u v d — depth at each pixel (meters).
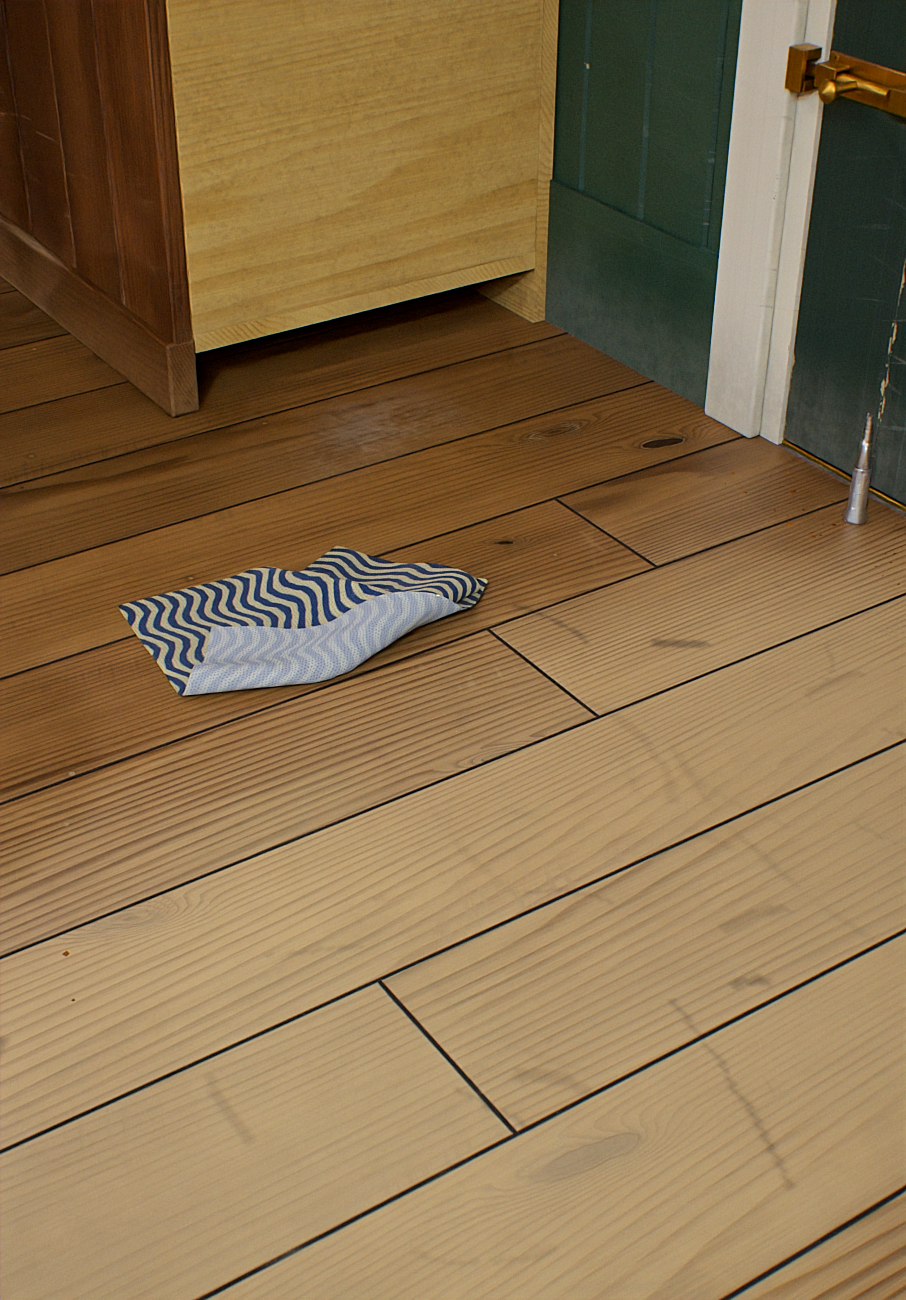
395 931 1.081
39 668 1.319
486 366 1.768
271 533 1.488
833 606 1.393
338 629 1.330
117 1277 0.873
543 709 1.276
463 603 1.390
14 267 1.911
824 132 1.459
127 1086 0.977
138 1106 0.965
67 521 1.504
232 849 1.146
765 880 1.121
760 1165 0.932
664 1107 0.965
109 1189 0.918
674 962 1.059
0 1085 0.977
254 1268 0.878
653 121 1.631
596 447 1.621
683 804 1.185
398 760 1.225
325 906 1.100
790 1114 0.961
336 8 1.560
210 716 1.268
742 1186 0.921
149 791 1.196
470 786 1.201
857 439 1.537
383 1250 0.887
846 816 1.175
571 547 1.469
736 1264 0.880
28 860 1.136
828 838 1.156
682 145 1.608
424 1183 0.922
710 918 1.092
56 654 1.335
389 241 1.708
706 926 1.086
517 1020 1.019
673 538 1.482
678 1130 0.952
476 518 1.510
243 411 1.682
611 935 1.079
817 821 1.171
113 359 1.748
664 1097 0.971
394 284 1.735
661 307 1.695
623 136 1.674
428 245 1.736
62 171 1.731
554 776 1.211
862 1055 0.997
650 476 1.574
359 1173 0.927
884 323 1.468
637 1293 0.866
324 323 1.857
